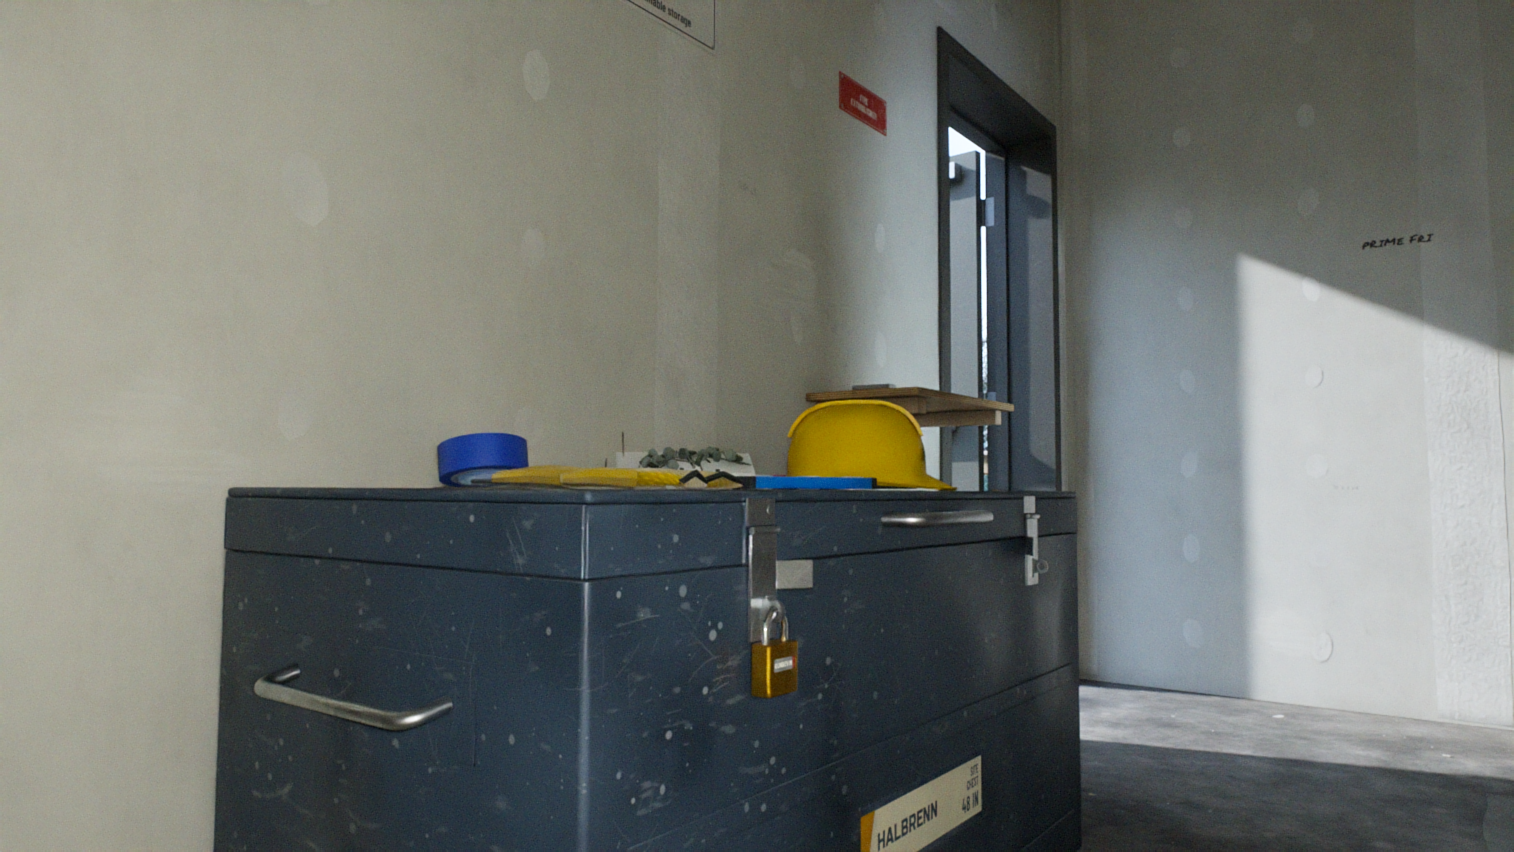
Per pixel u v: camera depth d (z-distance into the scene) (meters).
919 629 1.266
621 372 1.848
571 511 0.813
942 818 1.299
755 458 2.182
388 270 1.457
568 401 1.737
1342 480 3.292
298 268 1.345
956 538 1.364
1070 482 3.835
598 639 0.807
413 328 1.488
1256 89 3.519
